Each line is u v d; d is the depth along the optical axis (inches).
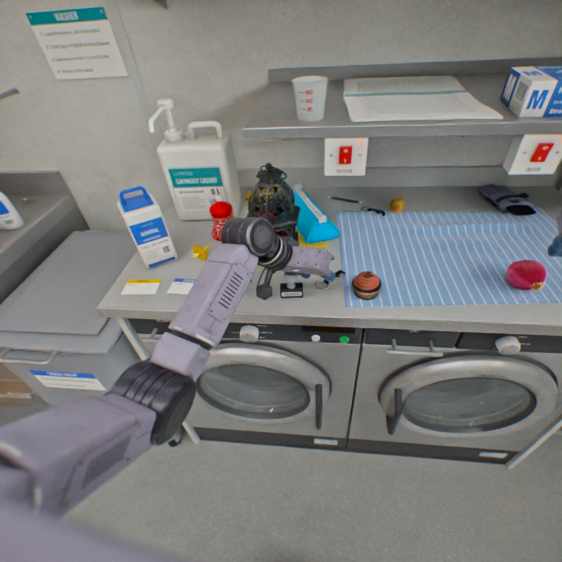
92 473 13.21
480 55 35.99
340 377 39.42
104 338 36.32
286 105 32.31
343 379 39.66
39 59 40.39
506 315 28.78
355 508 49.61
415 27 34.90
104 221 56.38
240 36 36.89
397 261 34.73
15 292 42.66
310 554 45.98
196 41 37.60
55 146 47.93
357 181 46.49
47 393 44.46
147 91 41.69
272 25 35.94
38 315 38.88
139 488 53.11
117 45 38.46
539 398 35.32
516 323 28.21
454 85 33.56
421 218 40.31
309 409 41.98
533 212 38.30
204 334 20.41
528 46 35.08
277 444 56.09
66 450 11.55
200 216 41.71
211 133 38.46
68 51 39.34
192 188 38.94
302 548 46.50
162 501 51.61
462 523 47.61
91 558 4.09
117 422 14.07
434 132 26.91
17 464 10.42
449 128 26.60
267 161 46.42
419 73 37.44
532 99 25.55
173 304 31.90
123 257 46.27
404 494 50.59
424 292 31.25
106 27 37.35
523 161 27.95
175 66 39.50
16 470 9.78
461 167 43.83
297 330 33.86
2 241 43.77
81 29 37.71
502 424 40.71
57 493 11.63
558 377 35.32
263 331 34.51
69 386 42.33
